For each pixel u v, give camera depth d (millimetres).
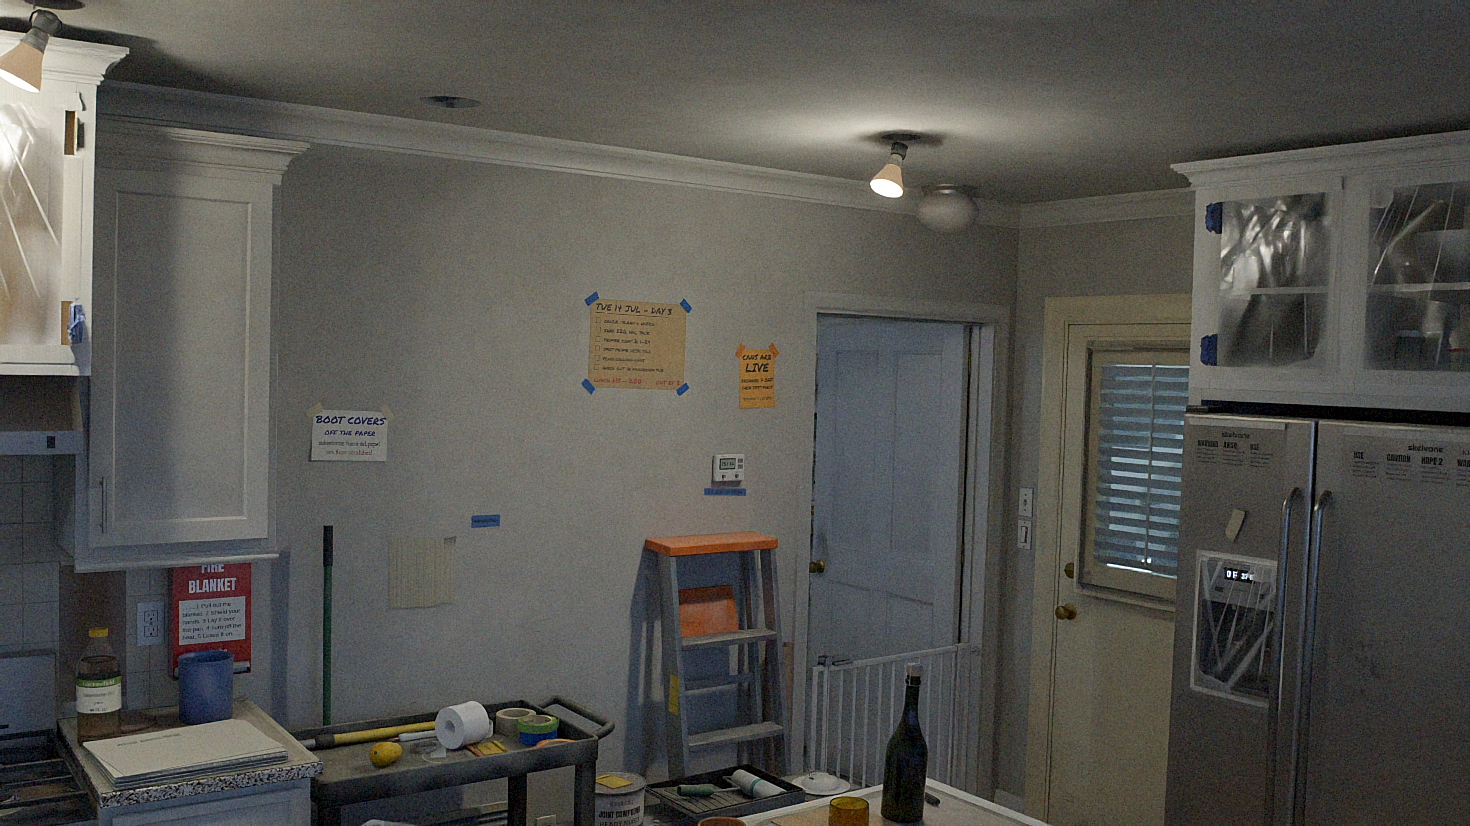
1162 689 4573
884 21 2405
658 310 4138
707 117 3419
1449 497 3026
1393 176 3233
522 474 3881
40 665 3042
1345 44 2434
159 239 2913
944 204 4511
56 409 2716
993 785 5197
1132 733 4677
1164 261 4568
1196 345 3715
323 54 2784
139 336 2898
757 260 4364
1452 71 2603
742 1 2299
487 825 3841
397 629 3668
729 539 4210
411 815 3718
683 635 4187
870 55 2676
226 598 3313
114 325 2867
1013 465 5149
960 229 4585
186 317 2957
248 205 3034
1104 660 4783
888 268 4719
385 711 3657
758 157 4067
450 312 3719
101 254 2839
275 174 3081
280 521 3456
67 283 2596
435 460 3713
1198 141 3528
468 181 3732
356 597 3592
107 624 3198
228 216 3003
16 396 2686
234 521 3042
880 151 3883
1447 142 3085
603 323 4020
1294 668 3354
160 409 2932
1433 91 2793
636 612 4144
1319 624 3297
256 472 3067
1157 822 4584
